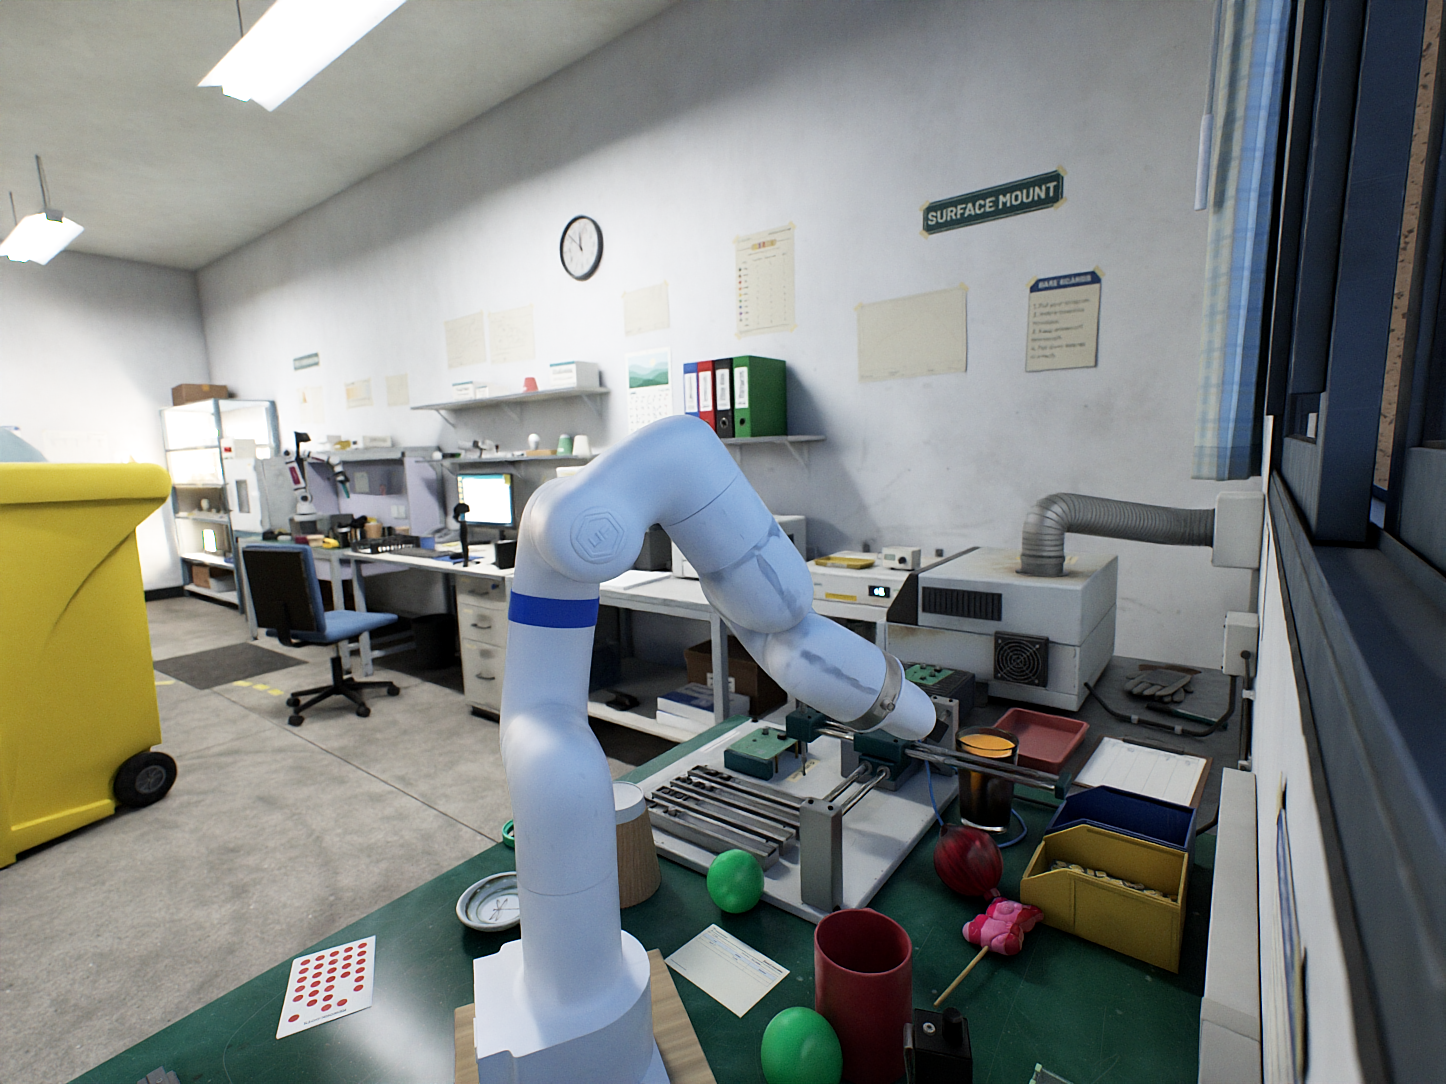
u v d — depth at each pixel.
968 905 0.771
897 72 2.502
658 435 0.519
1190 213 2.040
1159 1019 0.617
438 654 4.233
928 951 0.704
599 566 0.504
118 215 5.401
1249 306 1.211
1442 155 0.424
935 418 2.572
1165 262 2.089
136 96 3.705
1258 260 1.196
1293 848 0.313
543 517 0.507
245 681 4.151
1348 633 0.234
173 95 3.697
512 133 3.809
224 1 2.972
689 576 2.810
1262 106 1.141
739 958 0.702
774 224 2.884
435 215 4.345
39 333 6.117
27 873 2.265
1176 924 0.660
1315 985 0.218
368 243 4.877
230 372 6.735
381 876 2.151
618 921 0.560
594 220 3.507
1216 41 1.190
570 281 3.673
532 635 0.623
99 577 2.536
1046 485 2.366
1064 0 2.169
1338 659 0.242
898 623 1.569
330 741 3.209
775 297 2.922
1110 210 2.158
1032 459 2.383
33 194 4.981
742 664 2.795
